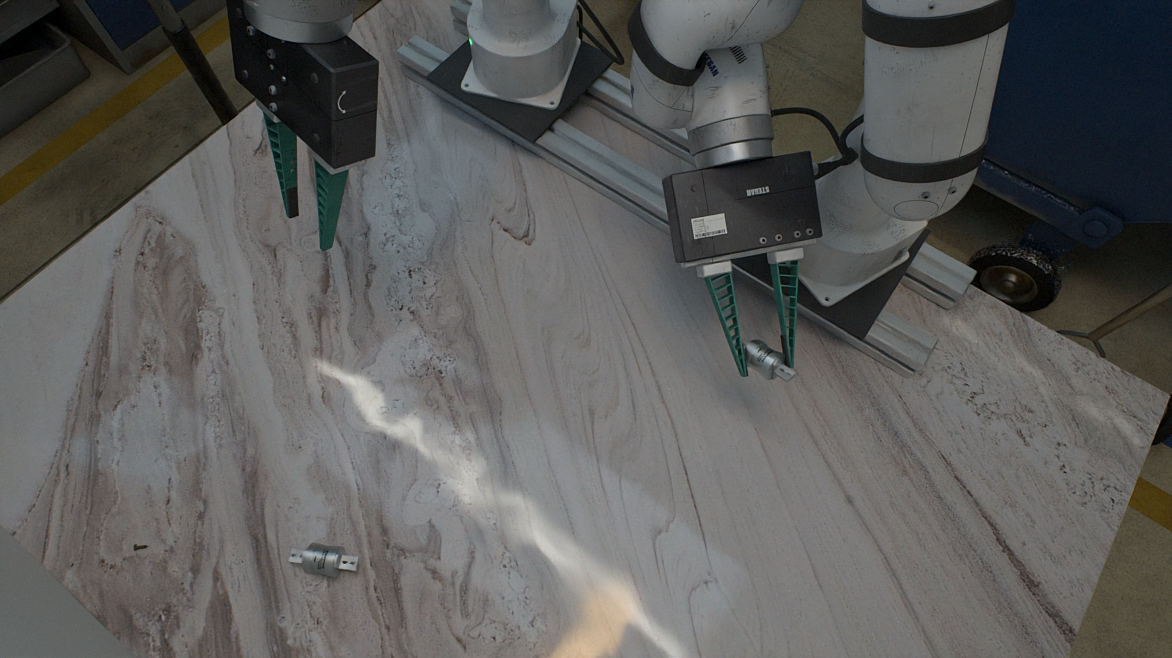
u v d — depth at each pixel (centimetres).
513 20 82.4
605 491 74.5
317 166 56.5
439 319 82.7
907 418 78.7
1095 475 76.4
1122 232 188.5
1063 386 80.8
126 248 85.9
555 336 82.1
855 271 76.8
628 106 92.2
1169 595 148.9
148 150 193.0
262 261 85.5
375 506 73.3
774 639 68.7
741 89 61.8
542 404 78.5
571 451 76.3
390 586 70.0
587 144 89.2
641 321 83.2
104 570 70.0
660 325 83.0
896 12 41.3
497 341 81.7
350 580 70.1
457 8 99.1
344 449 75.8
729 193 64.5
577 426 77.5
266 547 71.3
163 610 68.6
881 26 42.5
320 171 56.5
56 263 84.8
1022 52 132.9
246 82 55.7
